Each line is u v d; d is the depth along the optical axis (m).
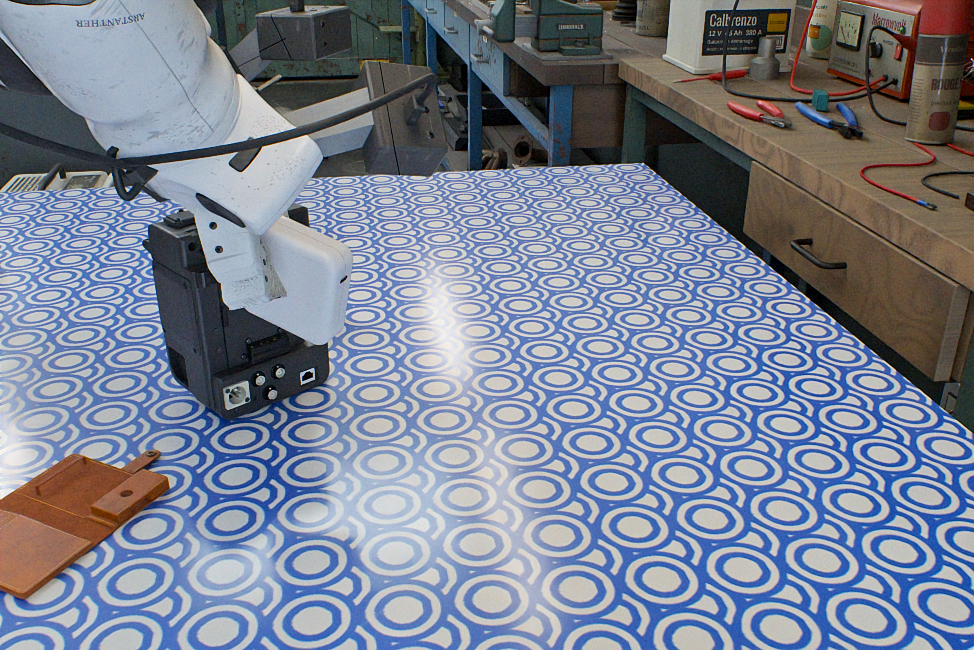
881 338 1.133
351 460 0.834
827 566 0.706
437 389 0.952
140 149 0.519
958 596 0.677
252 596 0.675
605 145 2.196
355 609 0.663
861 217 1.160
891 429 0.884
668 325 1.091
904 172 1.233
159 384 0.960
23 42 0.440
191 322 0.863
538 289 1.187
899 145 1.360
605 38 2.429
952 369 1.041
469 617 0.656
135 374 0.979
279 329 0.918
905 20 1.583
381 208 1.482
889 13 1.625
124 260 1.275
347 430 0.880
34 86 0.504
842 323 2.253
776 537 0.737
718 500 0.781
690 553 0.719
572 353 1.026
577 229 1.394
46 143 0.476
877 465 0.829
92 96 0.468
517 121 4.667
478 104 3.294
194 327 0.862
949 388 1.699
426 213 1.460
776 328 1.085
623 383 0.964
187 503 0.776
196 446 0.854
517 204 1.503
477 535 0.739
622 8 2.732
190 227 0.860
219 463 0.829
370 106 0.518
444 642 0.634
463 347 1.038
